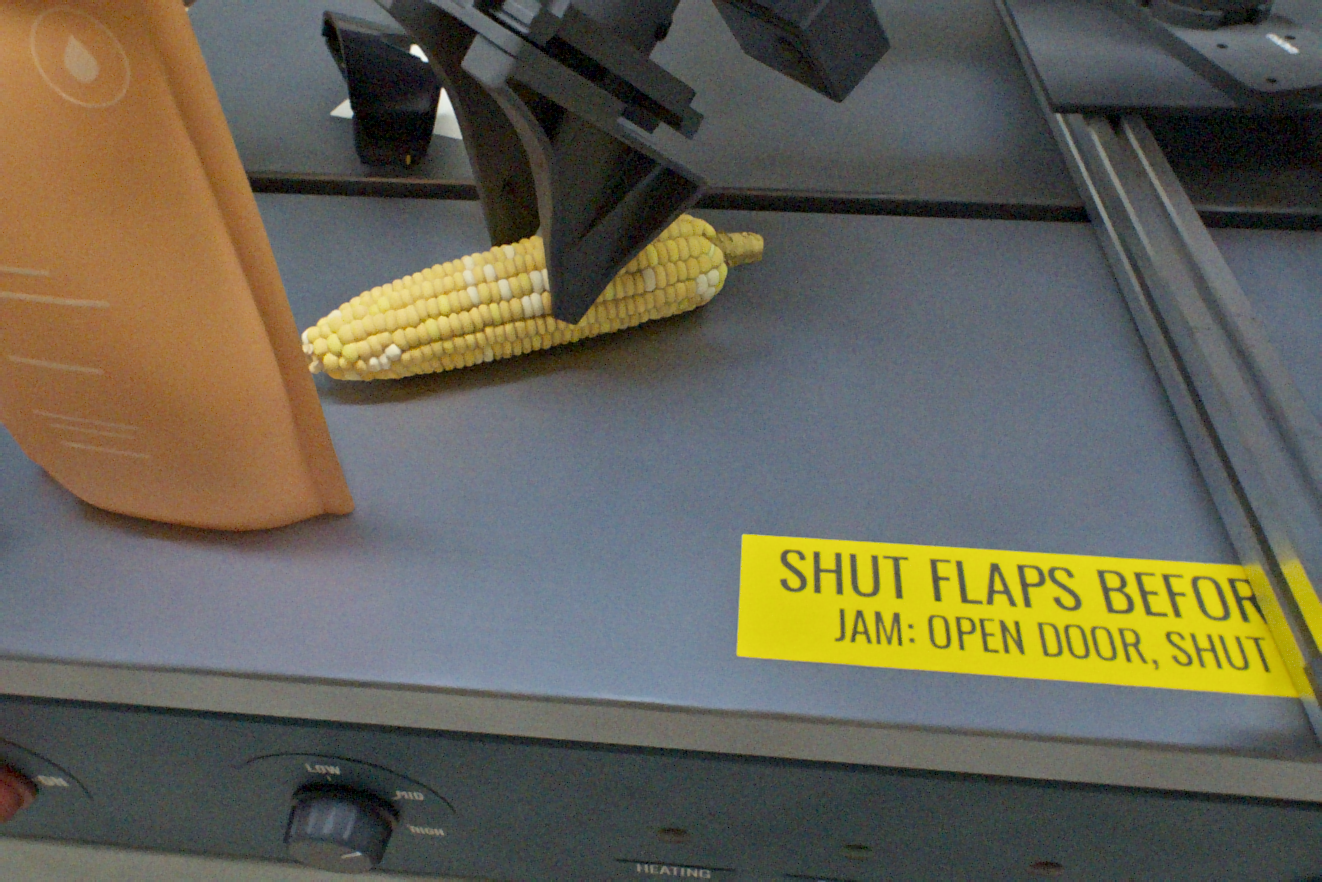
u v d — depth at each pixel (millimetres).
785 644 316
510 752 336
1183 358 379
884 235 476
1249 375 364
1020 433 381
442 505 361
